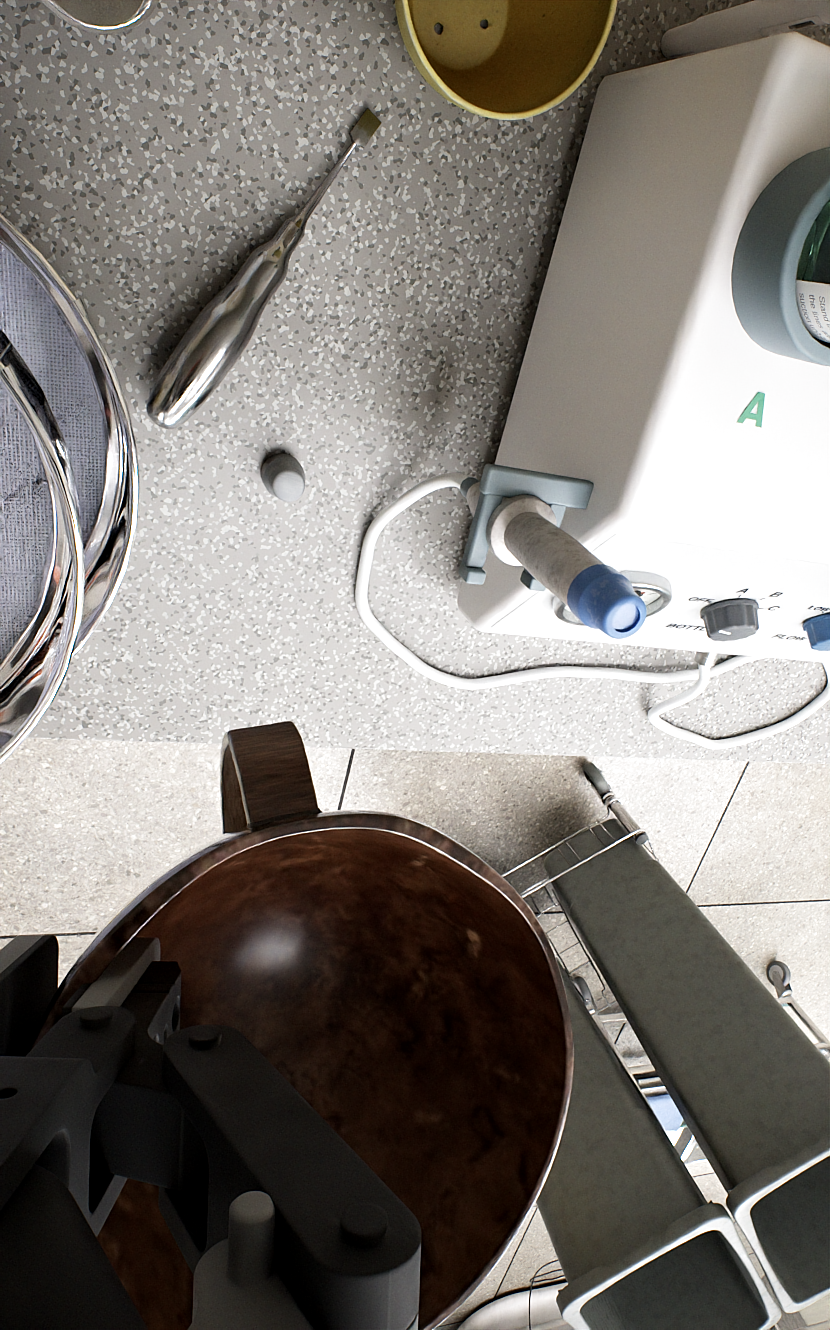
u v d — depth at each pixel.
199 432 0.480
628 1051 2.528
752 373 0.377
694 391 0.373
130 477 0.415
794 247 0.320
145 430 0.471
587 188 0.441
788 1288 1.457
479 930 0.203
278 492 0.482
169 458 0.482
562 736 0.669
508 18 0.424
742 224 0.343
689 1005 1.445
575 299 0.444
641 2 0.442
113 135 0.404
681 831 2.122
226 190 0.428
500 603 0.502
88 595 0.473
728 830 2.174
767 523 0.419
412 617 0.578
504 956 0.200
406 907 0.216
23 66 0.382
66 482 0.303
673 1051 1.403
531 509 0.403
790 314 0.333
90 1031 0.129
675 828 2.110
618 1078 1.415
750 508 0.412
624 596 0.323
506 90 0.415
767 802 2.167
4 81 0.383
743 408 0.384
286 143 0.426
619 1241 1.221
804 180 0.322
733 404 0.382
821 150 0.335
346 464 0.513
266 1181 0.095
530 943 0.188
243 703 0.571
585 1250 1.234
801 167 0.329
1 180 0.400
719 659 0.679
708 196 0.350
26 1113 0.098
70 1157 0.108
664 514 0.399
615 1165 1.301
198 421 0.477
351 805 1.775
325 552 0.537
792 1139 1.229
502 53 0.427
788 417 0.394
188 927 0.209
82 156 0.404
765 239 0.331
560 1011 0.188
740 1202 1.188
